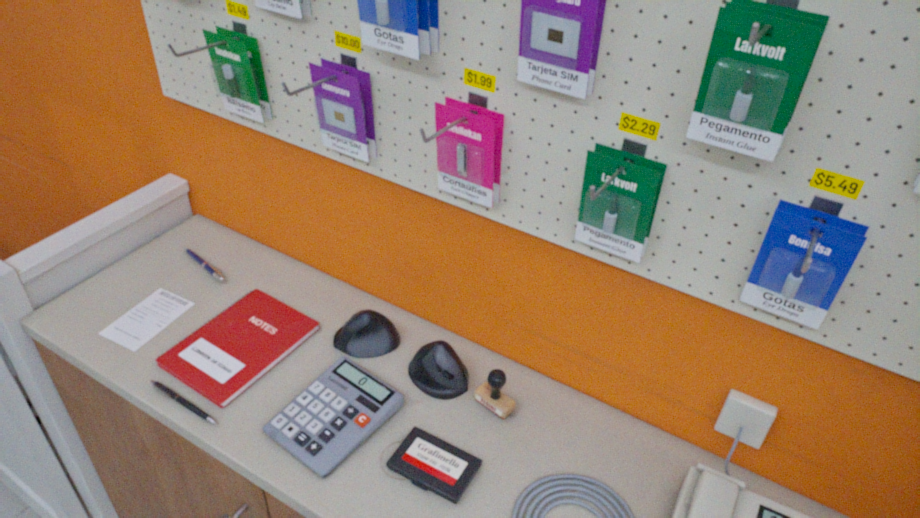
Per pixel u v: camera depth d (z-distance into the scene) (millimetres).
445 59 850
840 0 597
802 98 654
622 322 936
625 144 777
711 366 894
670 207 790
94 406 1152
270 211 1243
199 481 1062
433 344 1032
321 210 1162
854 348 759
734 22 597
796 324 781
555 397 1037
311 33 946
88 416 1202
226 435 959
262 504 967
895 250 681
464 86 855
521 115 833
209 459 987
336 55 942
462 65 841
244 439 955
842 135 652
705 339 877
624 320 932
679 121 731
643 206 774
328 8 907
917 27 577
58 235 1179
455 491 887
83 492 1431
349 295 1200
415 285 1132
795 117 666
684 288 837
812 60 626
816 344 797
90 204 1620
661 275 845
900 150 632
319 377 1019
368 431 953
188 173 1323
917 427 783
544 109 811
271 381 1040
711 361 890
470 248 1019
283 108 1057
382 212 1082
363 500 888
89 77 1333
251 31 1007
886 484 845
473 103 859
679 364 921
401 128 948
